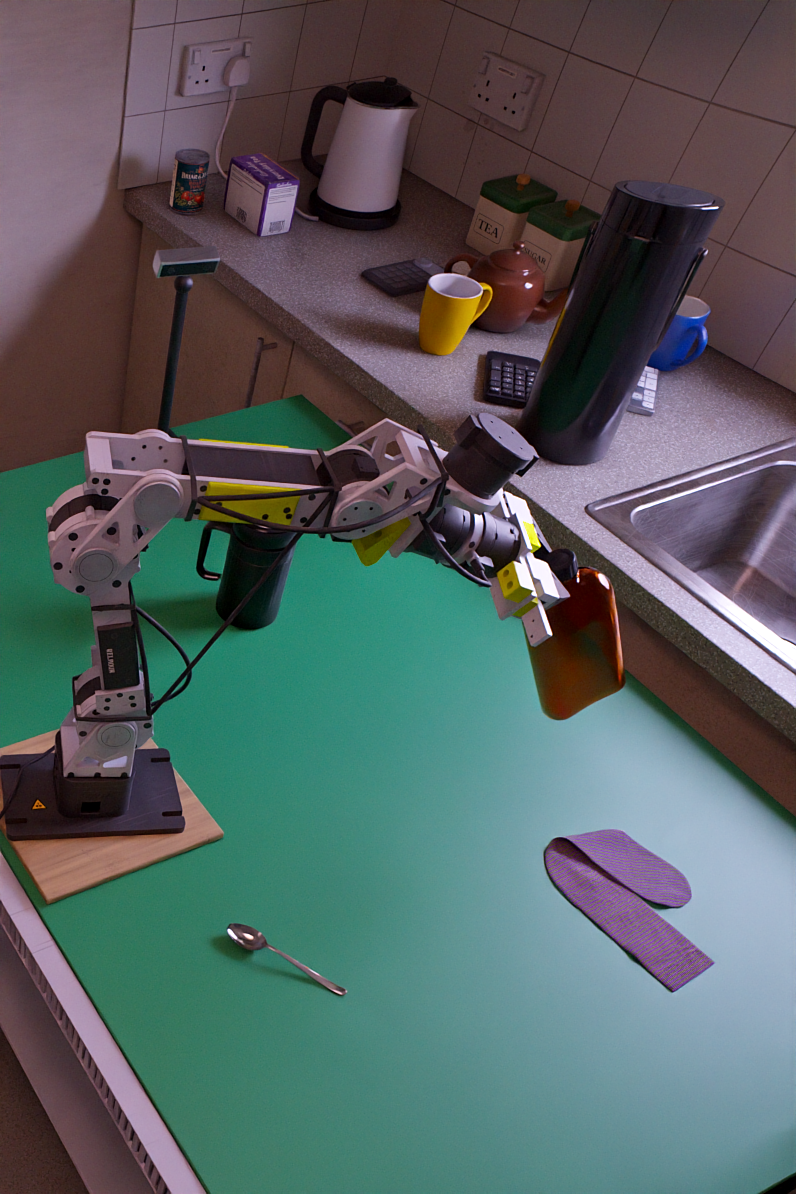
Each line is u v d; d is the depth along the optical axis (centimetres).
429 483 100.0
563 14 202.4
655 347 162.4
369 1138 111.1
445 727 147.0
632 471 171.1
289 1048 117.2
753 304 187.9
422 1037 118.3
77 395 265.2
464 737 145.9
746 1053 117.6
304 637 157.6
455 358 191.3
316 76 232.9
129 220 238.9
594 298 155.1
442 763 142.9
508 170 220.2
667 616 151.5
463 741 145.4
